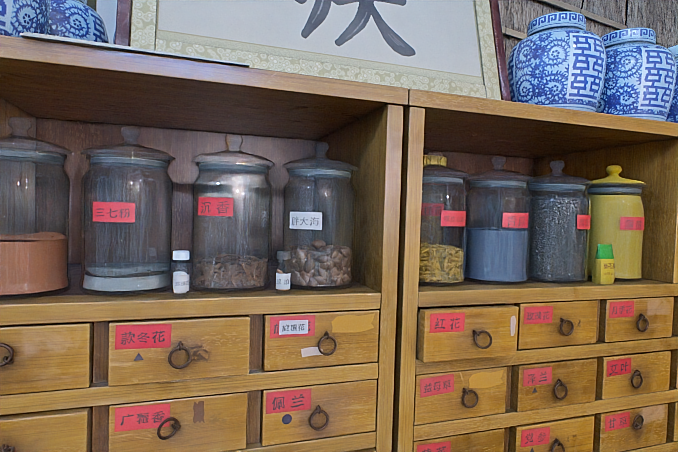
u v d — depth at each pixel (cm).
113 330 57.0
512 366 80.2
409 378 71.5
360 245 78.3
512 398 79.5
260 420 66.7
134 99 71.0
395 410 72.4
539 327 79.5
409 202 70.3
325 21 78.3
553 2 124.4
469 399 75.4
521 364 79.0
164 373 59.2
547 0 123.8
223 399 62.4
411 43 83.4
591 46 81.5
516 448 78.5
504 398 77.7
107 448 59.2
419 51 83.6
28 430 54.0
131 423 58.7
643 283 88.9
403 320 70.8
